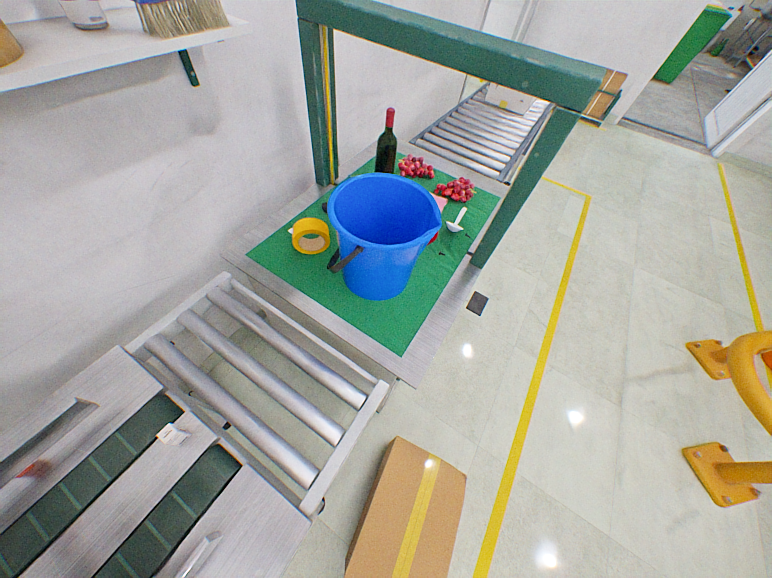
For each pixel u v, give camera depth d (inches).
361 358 33.49
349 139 56.79
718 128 138.93
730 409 60.90
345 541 42.70
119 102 24.88
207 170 34.81
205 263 41.60
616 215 97.95
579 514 47.49
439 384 57.89
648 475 51.93
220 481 21.67
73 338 31.29
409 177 47.23
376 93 56.84
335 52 42.70
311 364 27.61
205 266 41.87
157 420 23.59
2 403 28.63
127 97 25.17
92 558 18.78
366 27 25.10
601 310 73.13
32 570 18.22
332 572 40.65
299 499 25.11
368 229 34.81
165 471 21.79
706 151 135.23
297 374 56.27
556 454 52.46
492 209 44.41
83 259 28.41
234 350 27.70
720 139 132.59
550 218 93.36
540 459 51.72
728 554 46.33
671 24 113.88
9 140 20.80
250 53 32.26
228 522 20.48
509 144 59.88
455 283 35.14
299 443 49.48
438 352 61.94
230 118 34.03
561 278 78.26
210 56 29.04
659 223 97.70
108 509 20.23
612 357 65.45
